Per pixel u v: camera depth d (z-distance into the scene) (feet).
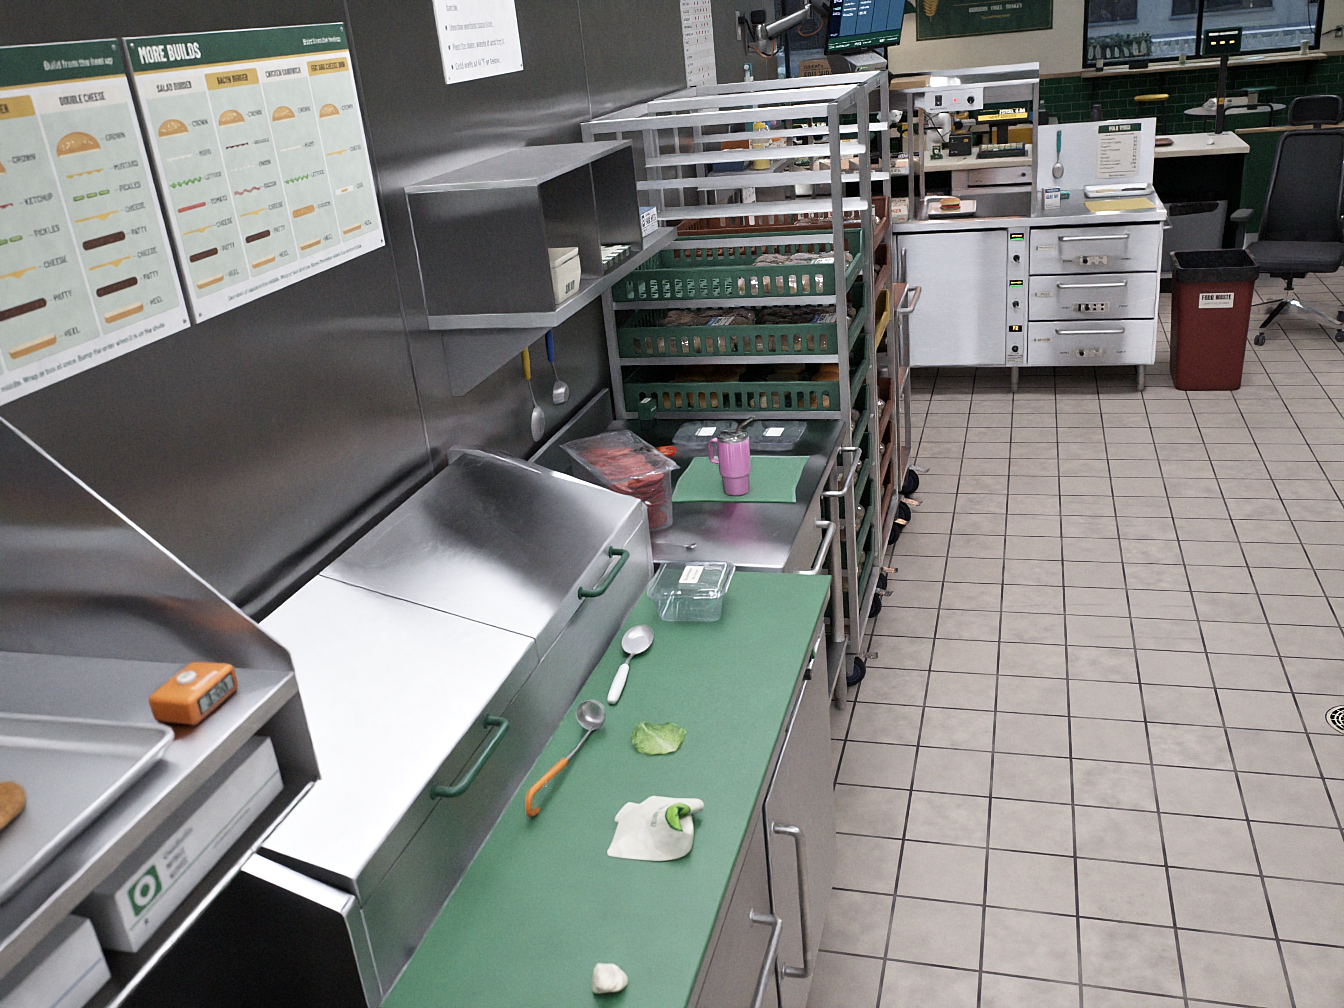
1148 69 41.775
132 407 5.399
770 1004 6.566
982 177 24.959
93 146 5.123
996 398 19.882
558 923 5.051
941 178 27.273
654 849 5.379
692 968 4.740
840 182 9.951
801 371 12.246
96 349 5.163
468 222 7.657
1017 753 10.761
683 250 12.334
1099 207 18.852
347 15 7.007
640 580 7.931
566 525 7.412
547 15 9.889
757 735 6.202
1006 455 17.473
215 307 5.912
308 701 5.501
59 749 3.661
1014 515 15.504
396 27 7.559
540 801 5.857
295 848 4.681
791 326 10.657
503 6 9.034
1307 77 41.236
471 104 8.588
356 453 7.211
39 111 4.841
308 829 4.782
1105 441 17.612
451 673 5.860
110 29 5.224
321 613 6.153
